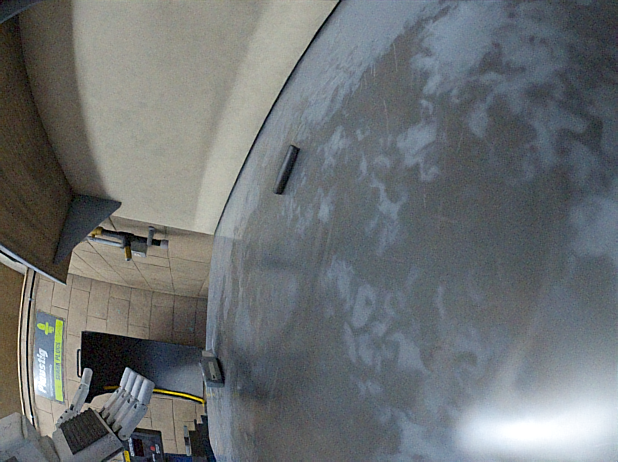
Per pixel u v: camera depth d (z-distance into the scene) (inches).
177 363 63.53
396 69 3.74
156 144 13.58
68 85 7.39
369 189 4.03
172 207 21.19
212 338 18.06
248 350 8.56
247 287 9.87
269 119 12.35
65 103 8.33
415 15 3.29
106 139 12.10
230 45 8.45
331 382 3.90
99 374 43.13
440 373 2.22
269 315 7.11
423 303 2.70
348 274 4.14
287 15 7.39
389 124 3.78
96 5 4.33
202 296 75.21
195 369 62.33
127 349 56.24
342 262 4.36
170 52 8.09
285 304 6.21
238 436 8.66
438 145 2.84
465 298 2.22
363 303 3.66
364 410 3.04
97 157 13.41
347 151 4.84
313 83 7.44
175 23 6.80
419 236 2.95
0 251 33.48
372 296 3.52
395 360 2.85
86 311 55.93
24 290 42.46
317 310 4.80
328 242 4.90
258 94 11.25
